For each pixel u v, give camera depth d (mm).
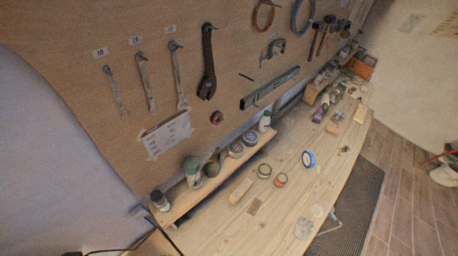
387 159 2384
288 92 1379
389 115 2803
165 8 338
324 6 907
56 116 316
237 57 619
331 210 1090
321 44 1113
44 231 438
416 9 1980
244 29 560
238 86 728
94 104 332
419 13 1979
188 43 439
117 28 289
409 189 2041
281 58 871
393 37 2247
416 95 2364
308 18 813
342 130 1436
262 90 858
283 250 799
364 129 1474
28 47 221
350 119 1546
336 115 1512
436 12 1909
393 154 2463
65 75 263
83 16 241
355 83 2232
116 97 360
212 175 825
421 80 2244
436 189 2078
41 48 228
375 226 1689
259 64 752
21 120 284
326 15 964
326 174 1134
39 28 218
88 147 410
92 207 517
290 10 686
